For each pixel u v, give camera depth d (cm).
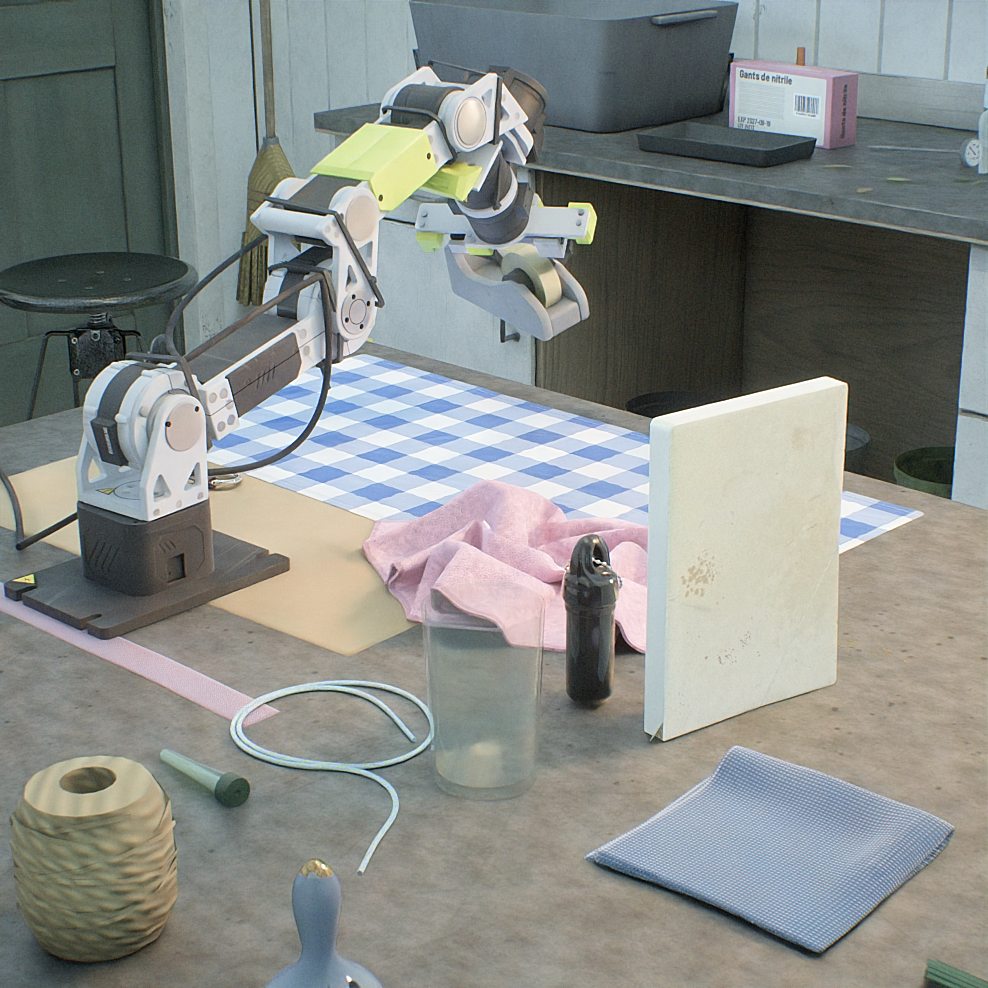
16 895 100.3
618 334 358.3
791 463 122.1
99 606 141.2
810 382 123.3
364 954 100.3
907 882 106.4
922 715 125.5
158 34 462.3
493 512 149.7
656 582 119.4
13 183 448.4
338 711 126.9
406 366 202.6
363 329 155.4
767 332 381.9
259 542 155.6
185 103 464.7
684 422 115.7
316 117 363.8
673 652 120.6
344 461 173.9
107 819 96.9
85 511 144.0
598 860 108.3
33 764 120.3
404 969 99.0
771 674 126.6
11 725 125.4
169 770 119.4
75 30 449.3
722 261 375.7
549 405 189.5
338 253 151.6
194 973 98.9
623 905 104.5
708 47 349.0
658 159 314.9
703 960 99.5
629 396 365.0
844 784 113.8
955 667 132.3
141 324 482.5
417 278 359.7
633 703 127.6
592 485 167.3
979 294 275.8
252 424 184.4
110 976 98.7
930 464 329.4
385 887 106.4
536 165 326.8
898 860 106.7
